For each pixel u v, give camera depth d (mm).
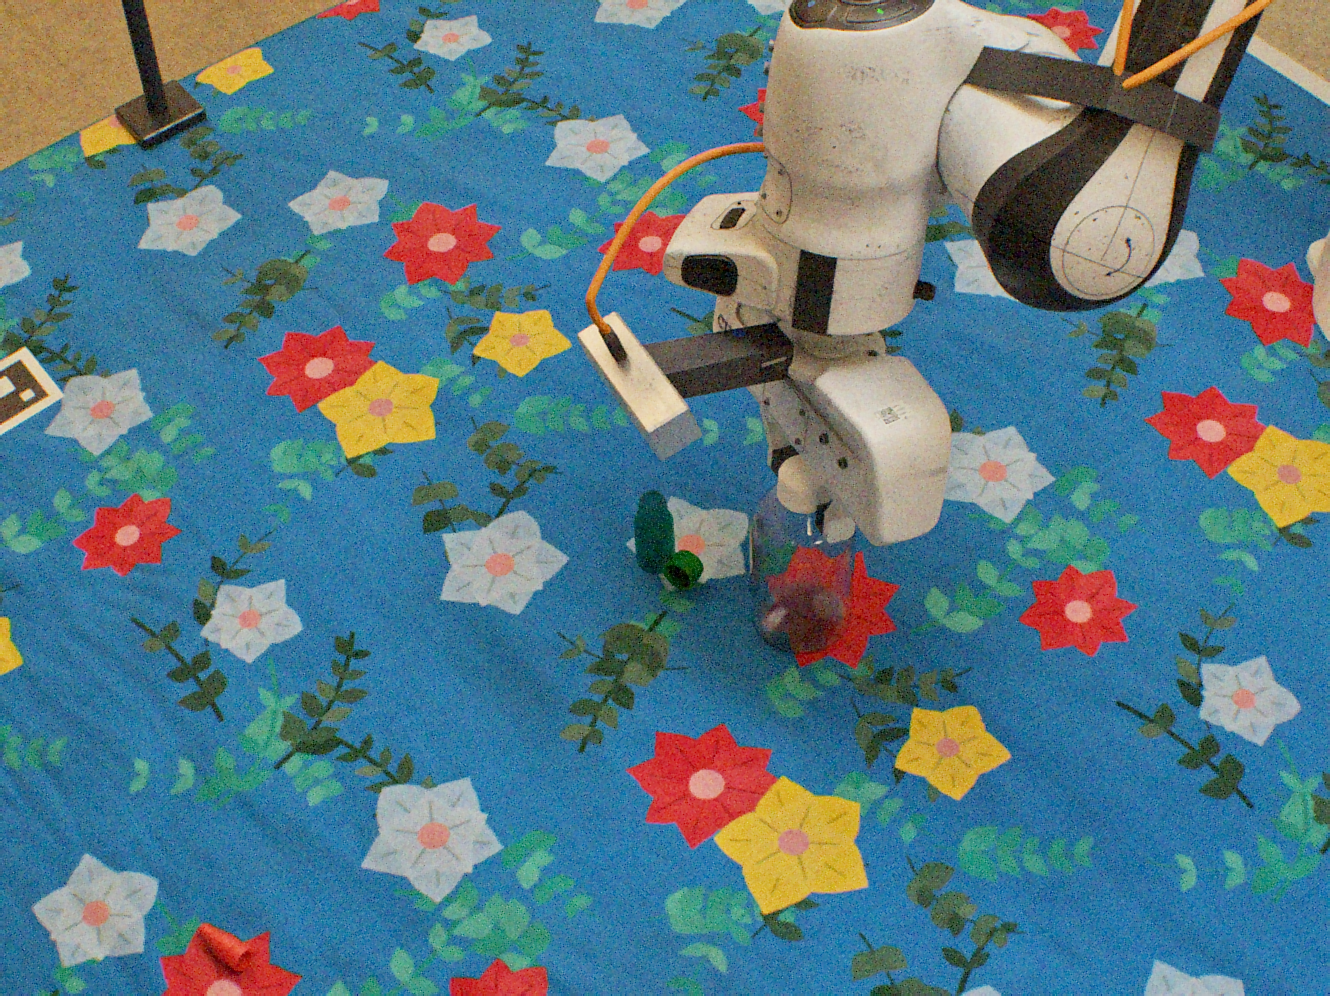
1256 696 1129
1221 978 1008
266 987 1028
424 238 1424
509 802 1104
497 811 1100
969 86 922
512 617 1191
